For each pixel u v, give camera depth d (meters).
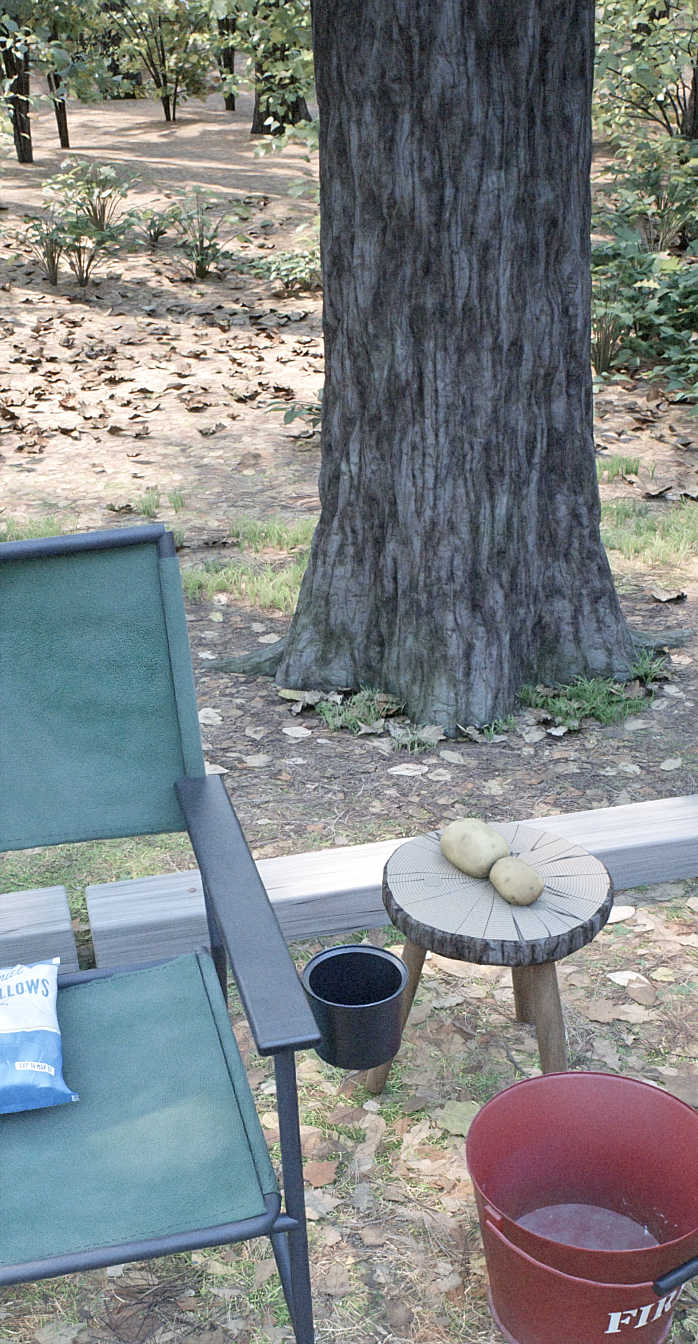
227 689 3.184
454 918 1.709
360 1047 1.182
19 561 1.425
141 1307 1.677
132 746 1.513
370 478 2.825
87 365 6.192
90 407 5.489
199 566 3.909
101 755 1.516
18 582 1.436
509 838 1.862
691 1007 2.094
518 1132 1.628
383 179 2.475
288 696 3.098
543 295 2.602
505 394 2.676
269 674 3.229
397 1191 1.811
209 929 1.583
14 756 1.507
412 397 2.672
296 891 2.281
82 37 18.802
